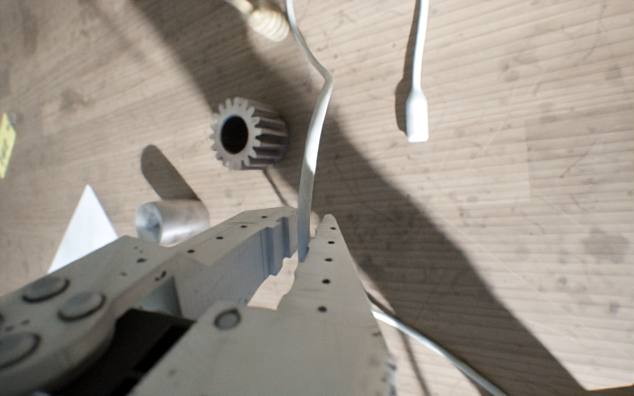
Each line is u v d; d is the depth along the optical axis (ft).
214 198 0.984
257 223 0.348
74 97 1.372
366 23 0.699
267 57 0.841
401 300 0.708
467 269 0.634
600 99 0.514
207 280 0.259
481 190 0.611
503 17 0.571
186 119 1.020
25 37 1.569
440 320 0.669
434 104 0.641
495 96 0.587
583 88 0.524
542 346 0.581
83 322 0.165
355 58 0.718
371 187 0.723
